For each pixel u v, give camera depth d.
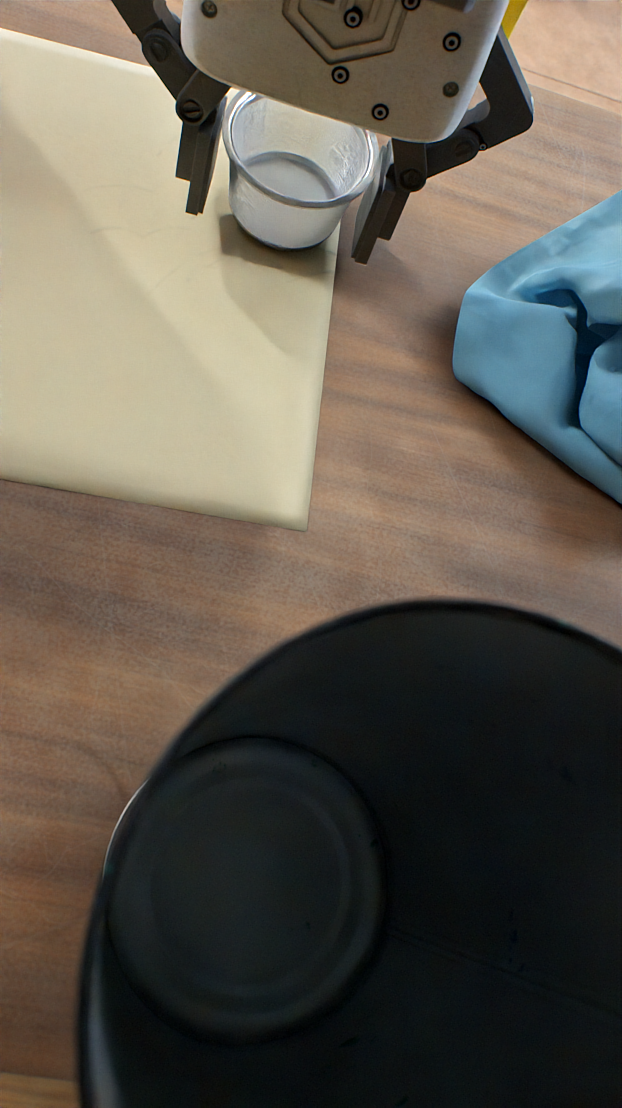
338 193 0.387
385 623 0.127
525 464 0.370
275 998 0.282
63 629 0.306
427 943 0.256
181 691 0.309
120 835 0.105
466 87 0.285
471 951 0.226
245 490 0.338
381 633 0.136
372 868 0.301
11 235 0.349
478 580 0.348
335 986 0.287
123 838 0.105
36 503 0.318
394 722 0.220
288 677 0.163
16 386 0.330
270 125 0.372
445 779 0.228
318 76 0.285
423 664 0.163
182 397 0.344
